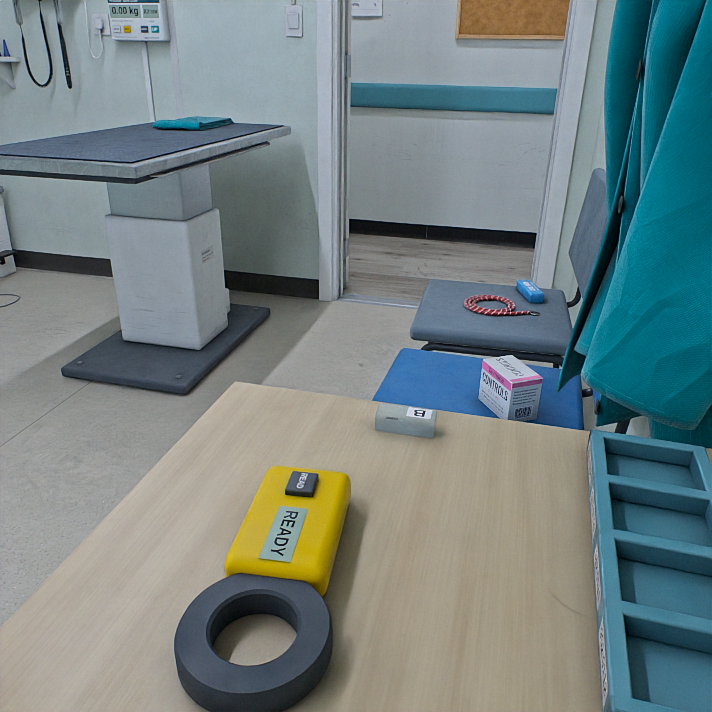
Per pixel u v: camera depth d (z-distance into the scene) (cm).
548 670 38.4
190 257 226.1
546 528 50.2
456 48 368.7
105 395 219.4
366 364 245.7
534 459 58.9
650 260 58.2
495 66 367.5
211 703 34.8
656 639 39.6
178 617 41.5
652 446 57.3
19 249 344.6
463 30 362.7
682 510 51.2
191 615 39.0
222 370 238.7
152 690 36.7
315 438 61.5
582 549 48.1
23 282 326.0
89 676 37.5
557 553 47.6
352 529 49.6
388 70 382.8
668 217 56.6
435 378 136.1
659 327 59.1
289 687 35.0
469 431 63.2
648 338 60.0
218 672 35.4
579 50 239.3
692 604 42.6
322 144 278.3
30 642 39.6
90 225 327.0
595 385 65.6
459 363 143.1
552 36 352.3
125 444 192.0
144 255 230.1
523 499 53.5
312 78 269.1
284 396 69.0
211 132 236.0
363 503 52.6
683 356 58.6
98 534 48.6
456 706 36.2
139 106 293.6
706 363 57.8
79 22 284.2
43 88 301.8
